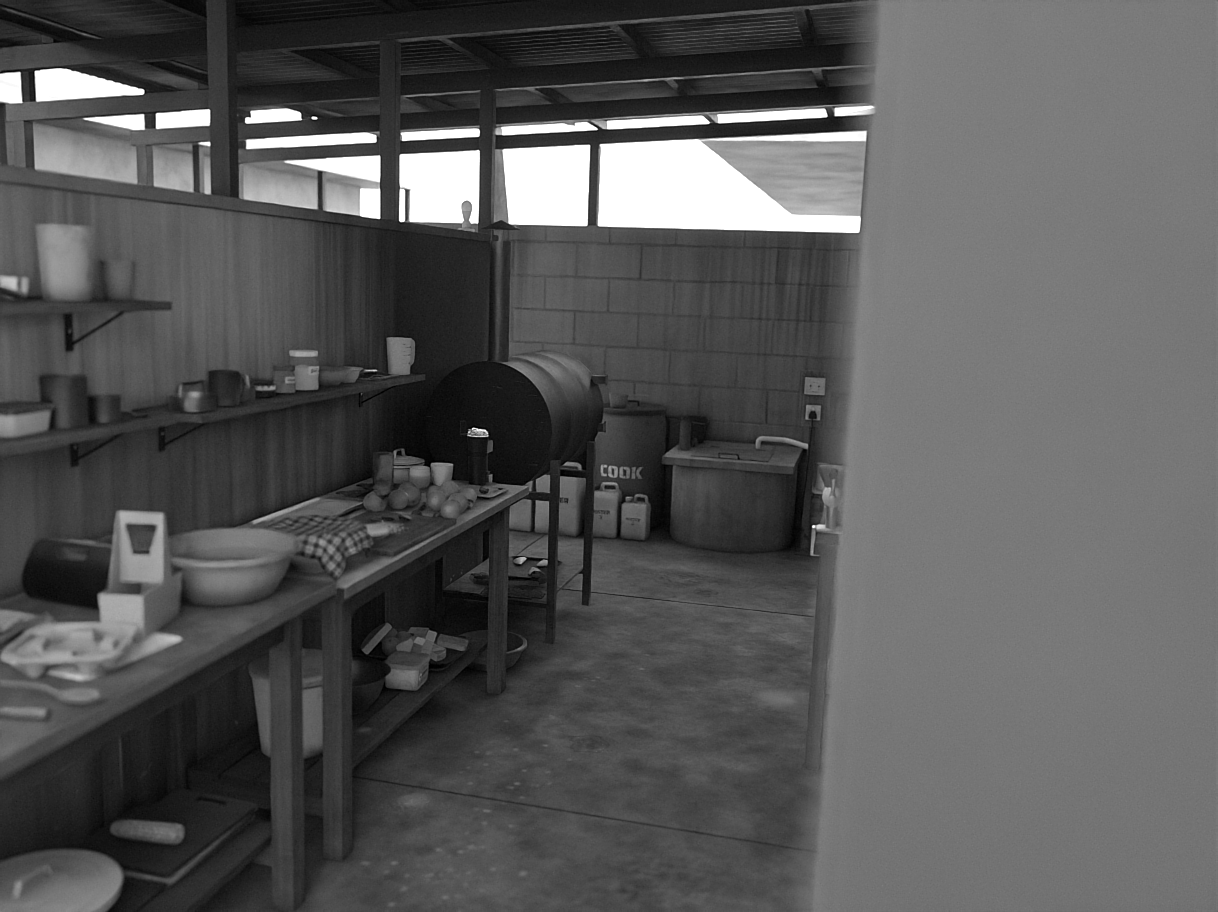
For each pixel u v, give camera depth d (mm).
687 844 3145
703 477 6589
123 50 4558
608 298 7387
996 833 336
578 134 7329
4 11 4255
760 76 5935
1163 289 302
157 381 2981
